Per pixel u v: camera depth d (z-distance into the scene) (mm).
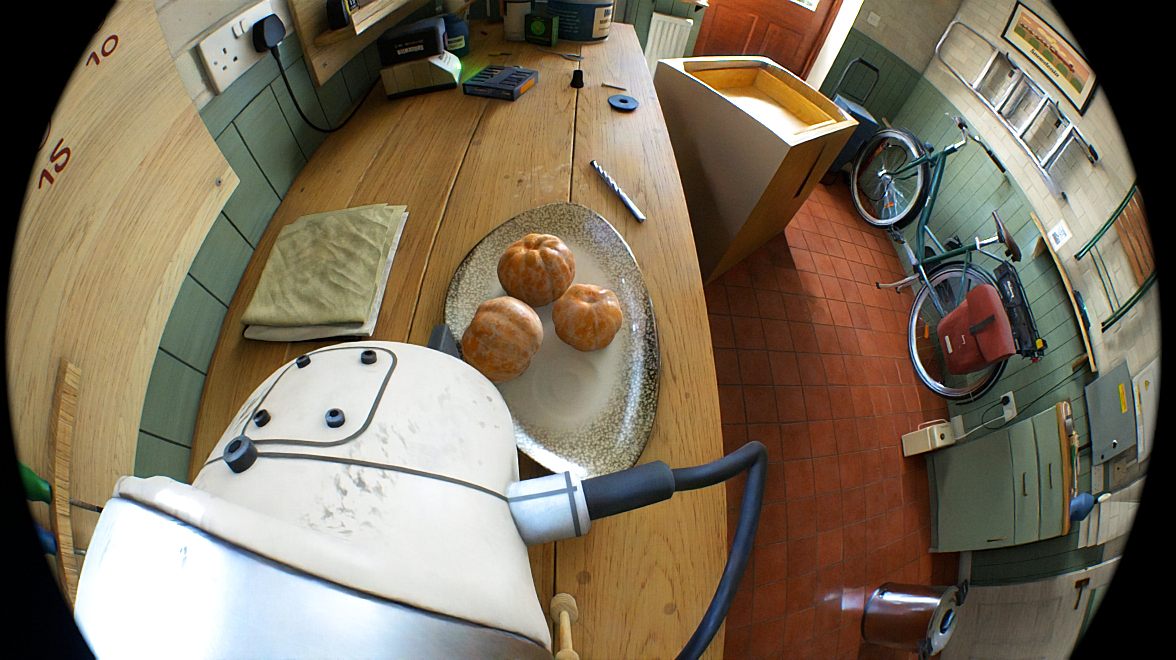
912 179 1547
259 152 301
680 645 218
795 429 1237
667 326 337
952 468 994
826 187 1970
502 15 671
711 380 318
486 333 240
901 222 1461
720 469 55
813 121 1144
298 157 389
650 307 318
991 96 648
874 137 1541
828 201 1897
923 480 1162
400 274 336
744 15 1399
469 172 406
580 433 281
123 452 114
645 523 262
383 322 313
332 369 51
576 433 280
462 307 312
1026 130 476
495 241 342
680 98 969
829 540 1052
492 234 340
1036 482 470
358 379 50
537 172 413
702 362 324
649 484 53
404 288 330
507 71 496
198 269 240
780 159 825
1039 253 636
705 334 337
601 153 440
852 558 1018
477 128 451
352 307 301
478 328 242
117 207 93
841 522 1083
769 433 1224
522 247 286
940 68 952
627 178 422
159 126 114
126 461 116
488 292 326
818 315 1481
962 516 852
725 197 1083
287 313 287
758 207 1036
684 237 388
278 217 362
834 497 1127
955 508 910
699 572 246
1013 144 631
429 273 339
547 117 472
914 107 1330
